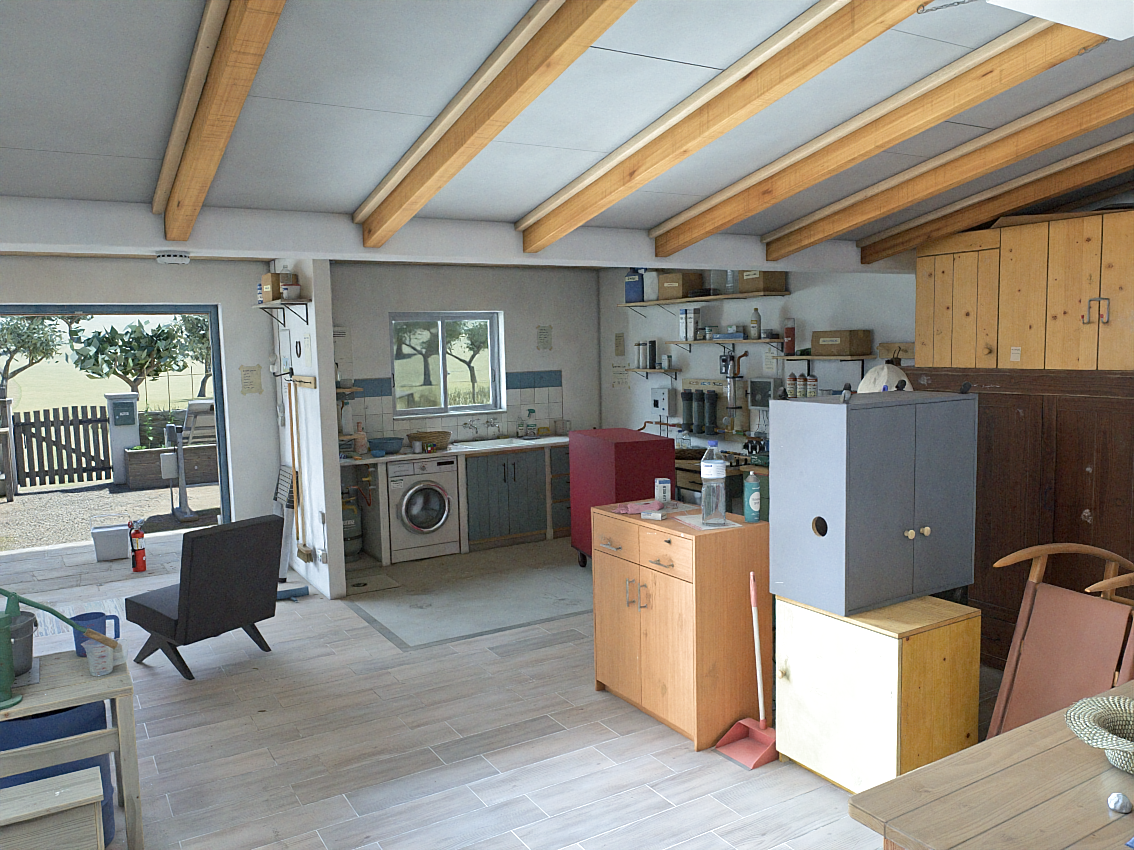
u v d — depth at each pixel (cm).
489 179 318.0
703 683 373.0
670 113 277.5
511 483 752.6
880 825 180.5
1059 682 301.7
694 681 371.7
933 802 186.6
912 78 277.7
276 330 688.9
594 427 833.9
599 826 318.8
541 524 771.0
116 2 187.6
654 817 323.9
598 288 853.2
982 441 451.0
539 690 444.4
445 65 232.1
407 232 348.1
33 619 309.9
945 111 276.9
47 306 632.7
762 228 429.5
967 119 319.1
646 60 243.5
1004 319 434.9
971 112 312.8
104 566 724.5
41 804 262.3
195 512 954.8
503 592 620.2
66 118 234.5
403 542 708.6
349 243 336.6
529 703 428.7
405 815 329.5
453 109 251.1
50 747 285.8
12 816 255.9
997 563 308.8
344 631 544.2
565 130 283.5
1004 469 441.7
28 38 196.5
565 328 837.7
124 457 1170.5
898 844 177.1
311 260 588.3
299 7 197.8
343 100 244.2
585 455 649.4
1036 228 417.7
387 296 745.4
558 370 836.8
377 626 552.1
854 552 324.5
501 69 231.1
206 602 467.9
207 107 218.9
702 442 735.0
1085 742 195.8
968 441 354.5
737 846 304.1
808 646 342.4
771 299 654.1
